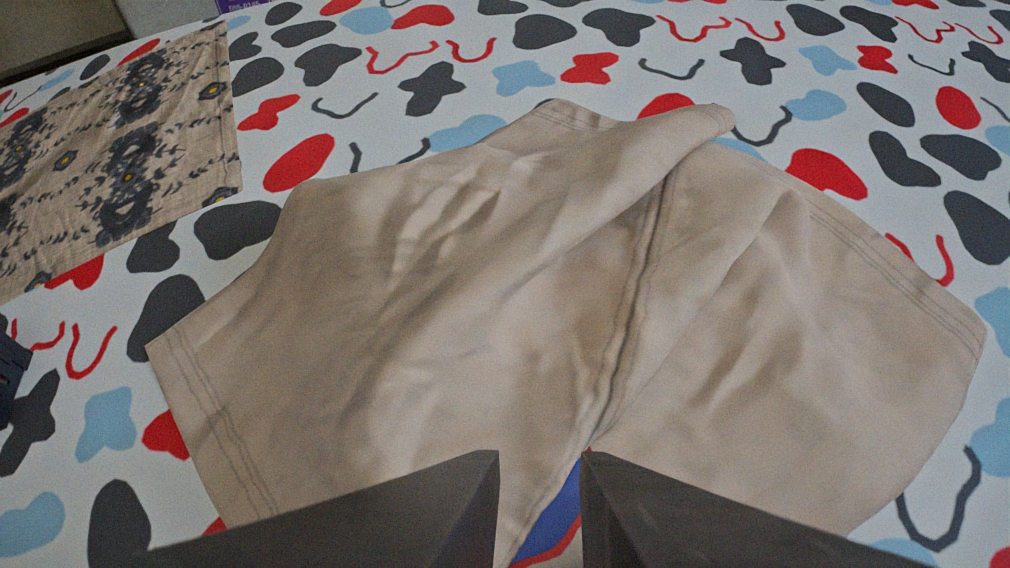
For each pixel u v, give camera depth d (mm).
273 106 359
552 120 313
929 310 213
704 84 327
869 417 164
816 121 298
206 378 232
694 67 339
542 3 408
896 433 162
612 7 396
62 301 273
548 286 201
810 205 256
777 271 199
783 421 162
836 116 300
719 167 226
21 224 323
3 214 335
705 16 379
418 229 208
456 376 172
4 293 283
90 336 255
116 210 314
